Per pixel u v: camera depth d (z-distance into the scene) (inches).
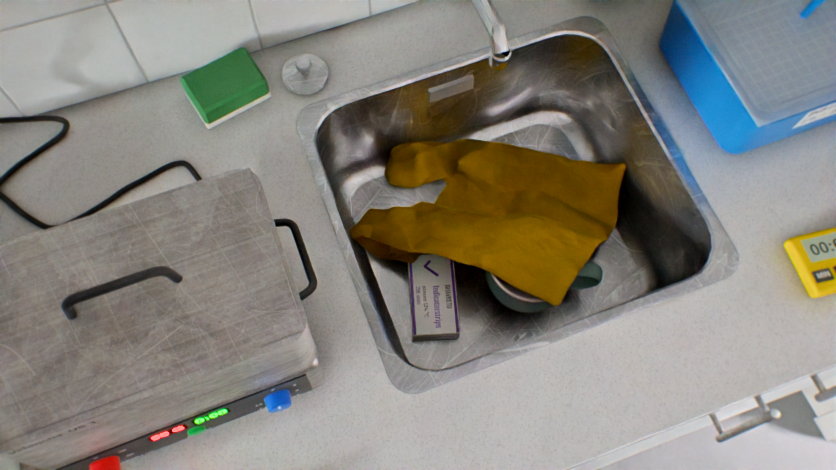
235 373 27.64
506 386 34.30
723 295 35.98
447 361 41.55
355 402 34.01
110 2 34.96
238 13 38.28
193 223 28.29
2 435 25.42
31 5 33.67
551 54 42.99
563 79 44.91
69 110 39.68
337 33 41.62
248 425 33.63
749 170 38.48
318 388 34.24
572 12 42.17
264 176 38.29
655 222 41.88
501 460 33.09
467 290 43.13
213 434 33.49
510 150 46.06
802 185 38.16
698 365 34.72
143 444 30.86
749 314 35.64
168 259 27.74
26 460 27.45
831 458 67.86
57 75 37.67
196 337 26.64
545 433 33.53
